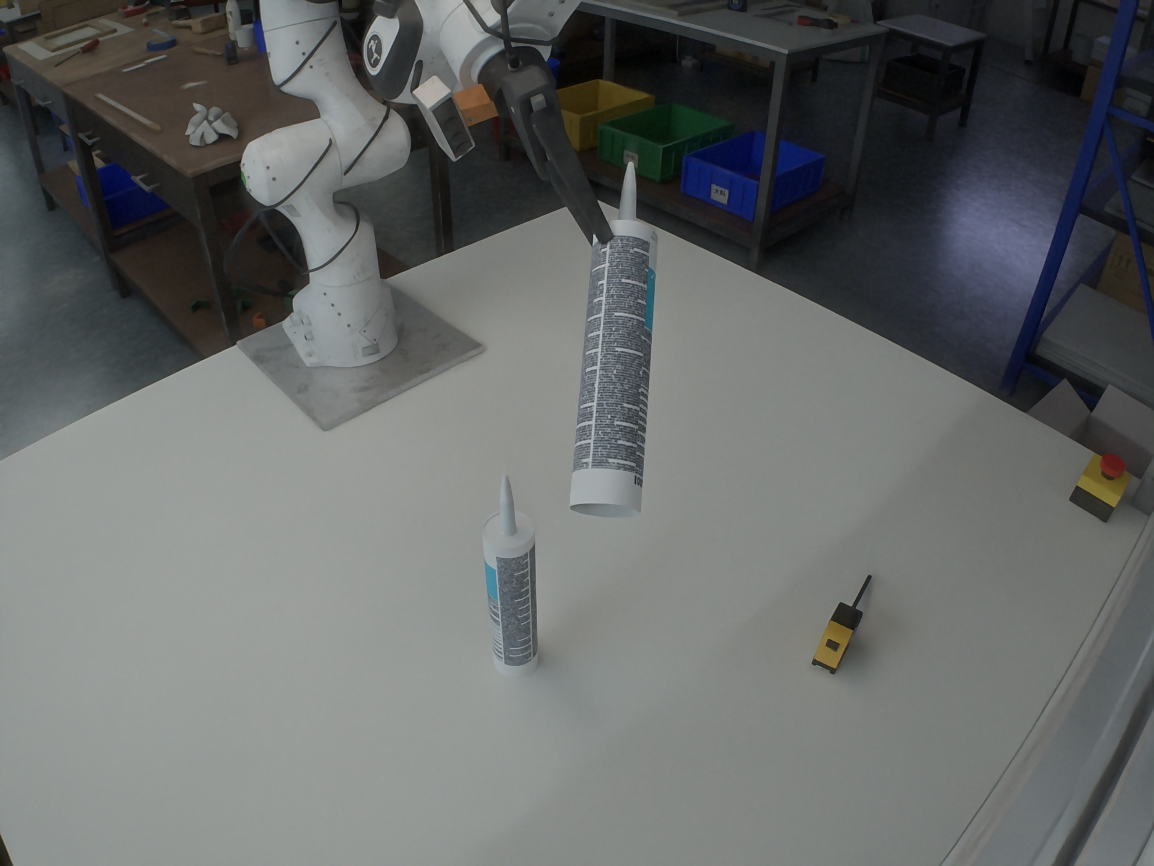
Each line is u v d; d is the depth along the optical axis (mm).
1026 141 4585
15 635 911
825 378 1352
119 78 2420
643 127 3661
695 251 1668
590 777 824
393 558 1042
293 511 1098
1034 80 5808
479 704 887
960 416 1286
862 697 897
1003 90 5444
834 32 2822
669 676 920
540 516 1104
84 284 3034
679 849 764
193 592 985
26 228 3461
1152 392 2267
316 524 1081
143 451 1180
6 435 2330
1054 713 236
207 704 866
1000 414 1293
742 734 864
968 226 3560
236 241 1204
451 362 1344
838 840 768
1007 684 904
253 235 2888
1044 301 2348
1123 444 2219
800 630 969
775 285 1576
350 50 5529
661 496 1137
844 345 1428
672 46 5473
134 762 801
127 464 1157
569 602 997
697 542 1075
